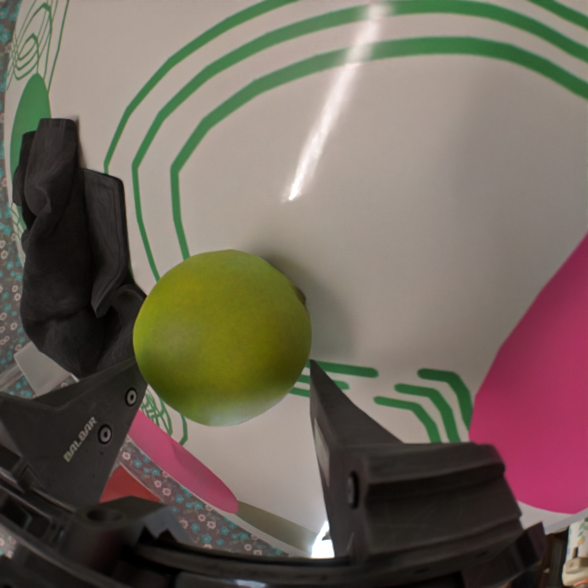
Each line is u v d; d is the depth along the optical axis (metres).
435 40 0.063
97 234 0.190
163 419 0.323
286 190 0.114
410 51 0.069
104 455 0.086
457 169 0.082
